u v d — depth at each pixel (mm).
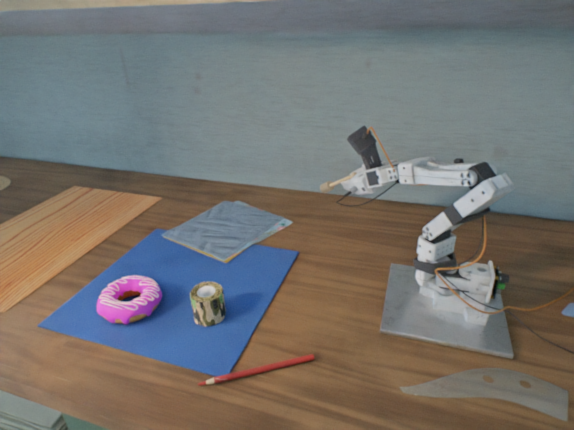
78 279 786
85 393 554
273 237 898
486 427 490
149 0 717
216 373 572
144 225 968
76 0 765
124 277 724
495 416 503
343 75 956
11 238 933
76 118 1288
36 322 683
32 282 781
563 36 786
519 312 662
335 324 653
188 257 834
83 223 985
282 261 809
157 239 902
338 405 524
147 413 524
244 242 871
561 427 487
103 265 825
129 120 1222
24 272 811
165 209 1038
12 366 601
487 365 571
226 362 589
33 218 1018
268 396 540
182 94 1122
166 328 654
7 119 1392
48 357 614
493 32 820
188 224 957
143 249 867
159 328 655
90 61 1173
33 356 616
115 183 1201
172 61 1087
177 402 536
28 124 1370
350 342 618
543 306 668
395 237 879
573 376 550
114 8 1074
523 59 824
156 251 858
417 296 693
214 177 1212
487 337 605
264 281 754
